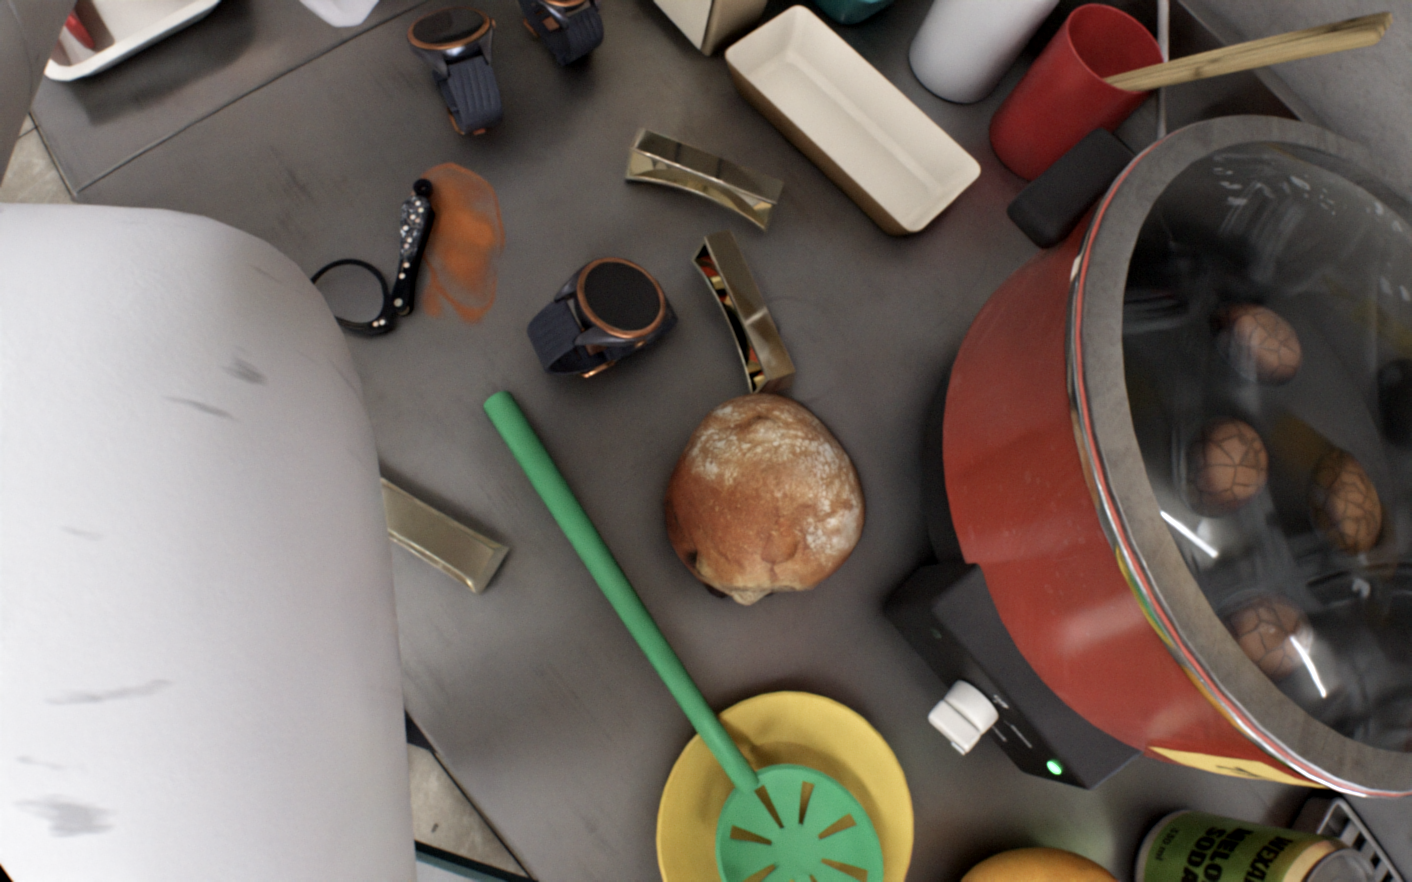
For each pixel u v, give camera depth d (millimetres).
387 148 440
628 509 390
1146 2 467
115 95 421
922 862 351
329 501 72
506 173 447
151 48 437
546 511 382
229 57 444
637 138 435
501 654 355
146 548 51
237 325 65
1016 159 503
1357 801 367
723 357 429
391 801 83
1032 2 438
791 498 343
